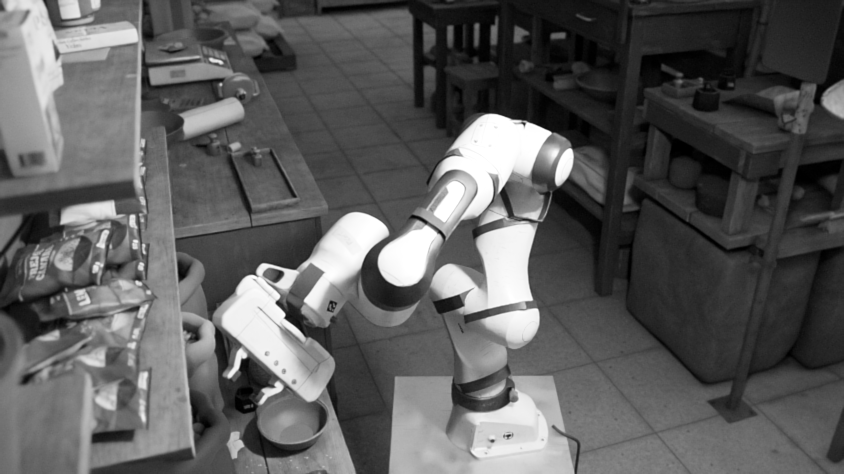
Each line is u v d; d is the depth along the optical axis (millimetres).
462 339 1531
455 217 1105
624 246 3207
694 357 2653
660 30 2680
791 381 2659
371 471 2313
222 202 2021
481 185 1176
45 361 845
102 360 837
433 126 5037
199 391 1376
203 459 1231
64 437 545
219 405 1587
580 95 3396
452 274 1520
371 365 2780
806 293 2573
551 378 1827
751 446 2378
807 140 2227
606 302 3133
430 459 1594
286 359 1082
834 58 2380
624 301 3137
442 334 2947
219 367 1778
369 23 7842
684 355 2715
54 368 837
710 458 2336
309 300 1079
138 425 826
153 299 1003
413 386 1807
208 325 1554
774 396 2589
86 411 575
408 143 4765
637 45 2667
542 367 2757
